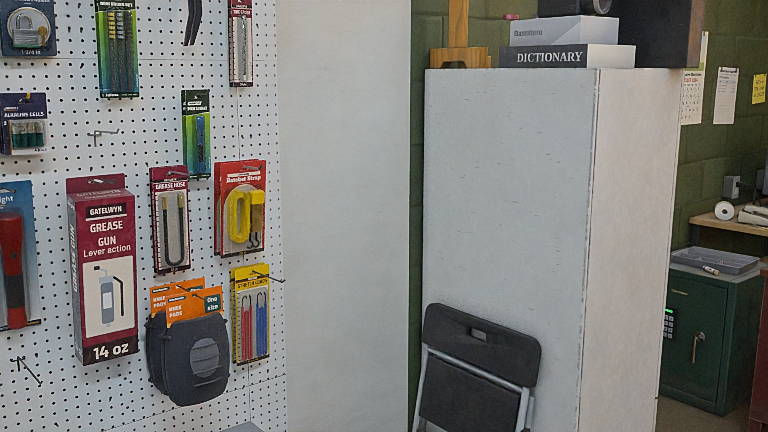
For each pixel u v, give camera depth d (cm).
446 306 224.8
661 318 213.6
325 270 210.0
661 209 203.5
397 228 225.7
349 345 220.6
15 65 144.9
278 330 196.6
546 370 197.7
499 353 205.0
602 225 185.5
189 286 171.8
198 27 160.6
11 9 138.8
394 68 214.7
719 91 346.7
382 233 222.0
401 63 216.2
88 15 152.3
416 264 233.8
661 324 214.7
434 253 228.3
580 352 188.3
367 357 226.2
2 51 141.8
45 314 156.3
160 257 167.5
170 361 160.0
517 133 195.1
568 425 194.1
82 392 164.3
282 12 187.5
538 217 193.1
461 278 219.9
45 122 144.3
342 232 211.9
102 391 167.3
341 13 199.4
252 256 187.6
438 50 217.9
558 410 196.2
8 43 139.9
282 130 193.2
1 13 138.0
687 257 320.2
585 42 187.8
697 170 345.3
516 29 203.0
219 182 174.4
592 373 193.7
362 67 207.0
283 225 198.2
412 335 237.5
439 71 215.9
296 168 198.0
